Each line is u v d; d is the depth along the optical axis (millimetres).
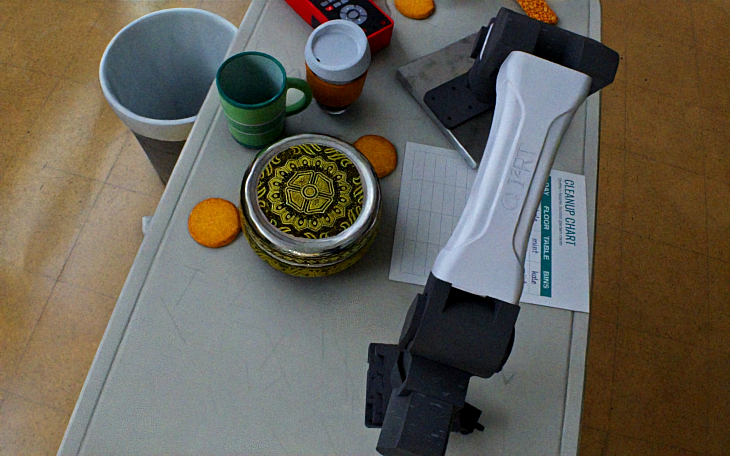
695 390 1463
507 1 947
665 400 1443
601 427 1396
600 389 1437
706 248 1655
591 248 765
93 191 1506
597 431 1391
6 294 1363
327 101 757
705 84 1947
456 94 812
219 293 681
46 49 1685
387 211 753
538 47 448
